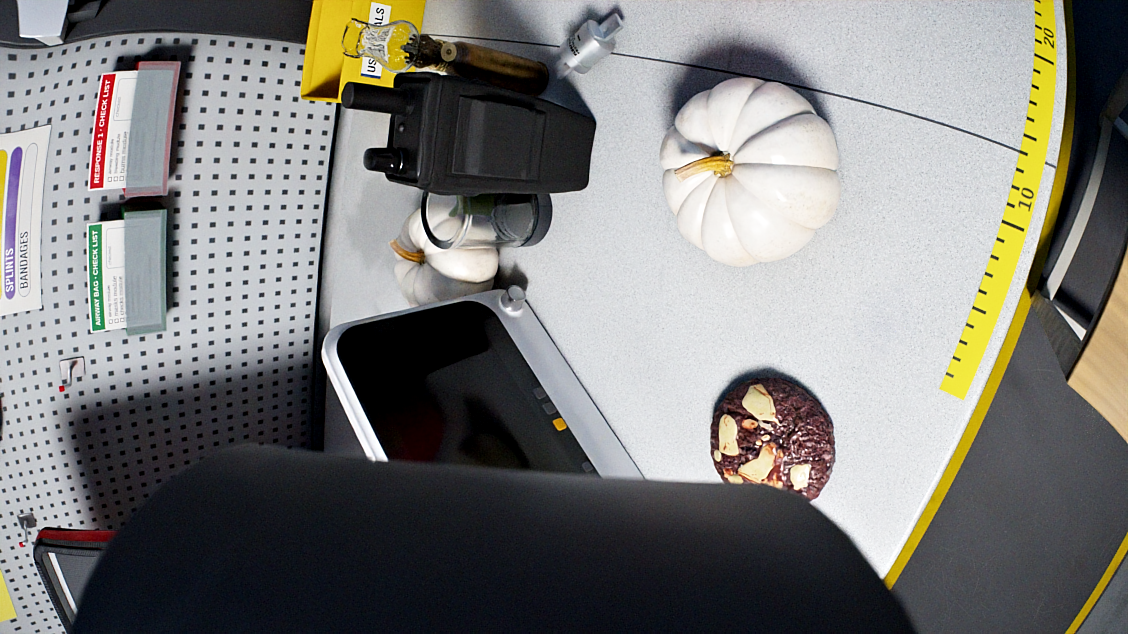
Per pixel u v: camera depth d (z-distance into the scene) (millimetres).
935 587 1068
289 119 649
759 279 362
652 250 412
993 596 975
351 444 760
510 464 388
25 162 393
